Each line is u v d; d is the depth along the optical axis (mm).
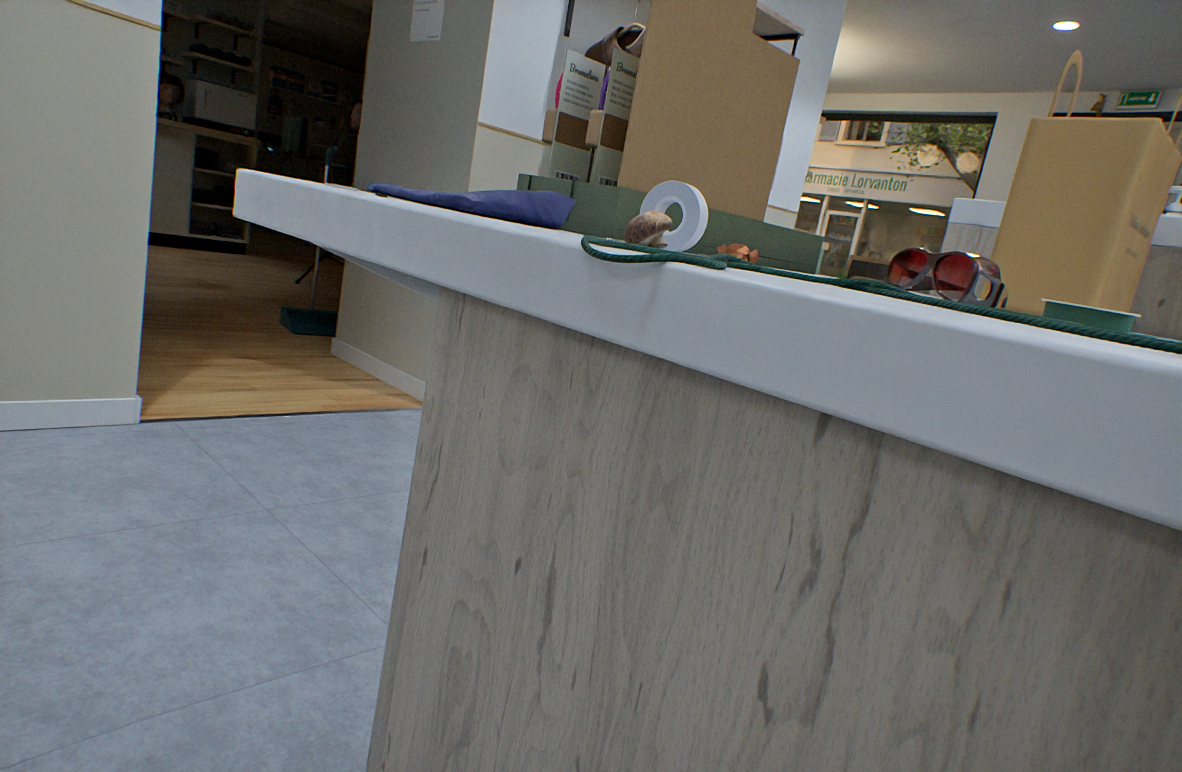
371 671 1249
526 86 2755
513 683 503
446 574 558
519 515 500
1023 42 4836
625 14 2991
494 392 520
